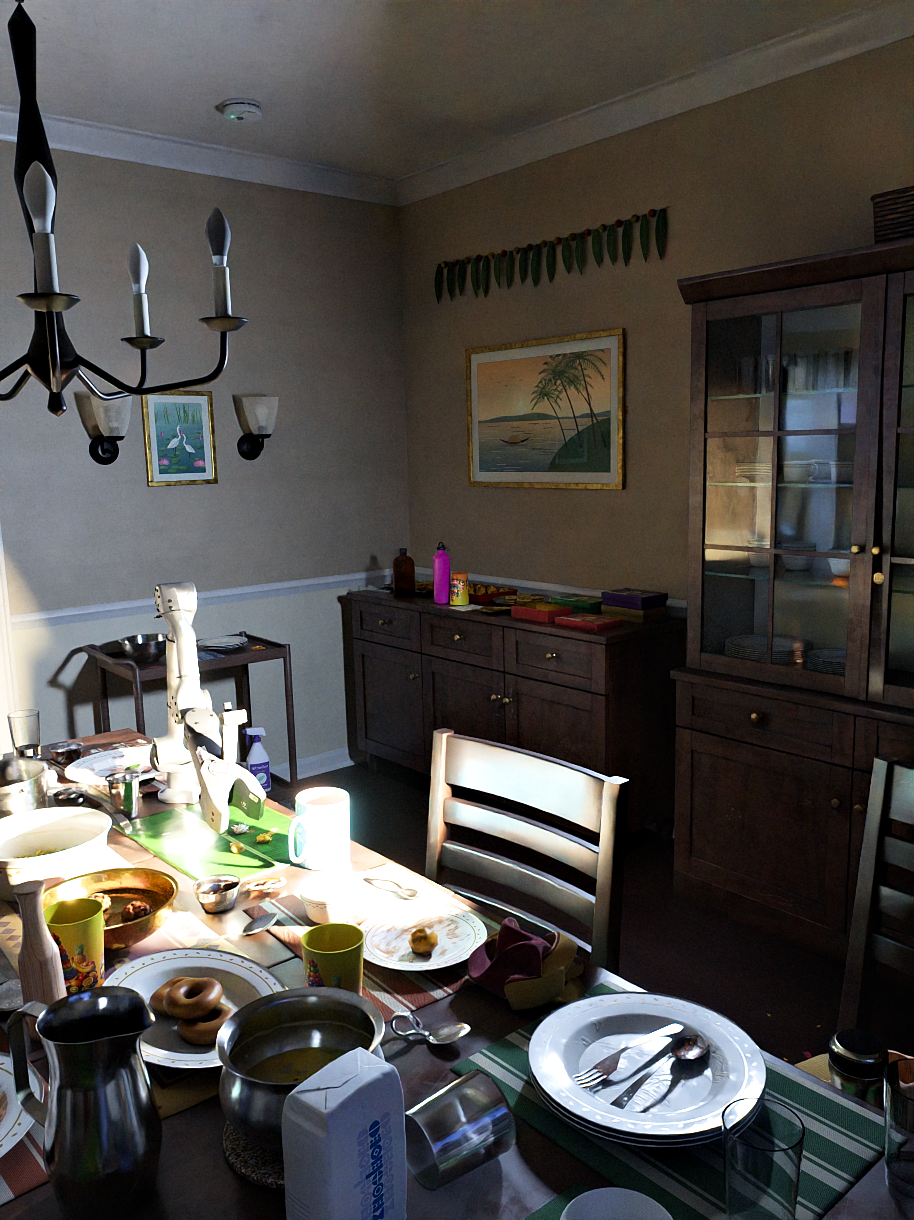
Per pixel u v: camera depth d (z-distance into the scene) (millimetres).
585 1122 1044
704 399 2985
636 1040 1205
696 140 3341
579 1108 1058
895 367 2533
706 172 3328
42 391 3664
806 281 2694
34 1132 1094
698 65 3201
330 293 4406
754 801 2996
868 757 2685
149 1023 959
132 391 1394
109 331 3797
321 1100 878
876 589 2648
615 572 3866
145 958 1412
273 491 4335
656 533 3687
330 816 1746
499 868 1786
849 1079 1382
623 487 3768
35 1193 1006
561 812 1669
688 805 3183
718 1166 1018
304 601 4503
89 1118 937
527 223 3983
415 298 4583
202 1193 1000
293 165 4151
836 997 2678
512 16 2800
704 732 3110
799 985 2742
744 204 3236
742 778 3019
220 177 4014
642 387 3649
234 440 4187
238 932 1525
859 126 2917
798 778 2869
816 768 2812
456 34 2913
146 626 4030
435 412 4579
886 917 2715
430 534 4725
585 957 1628
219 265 1372
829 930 2856
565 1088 1094
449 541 4623
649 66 3199
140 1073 976
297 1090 892
